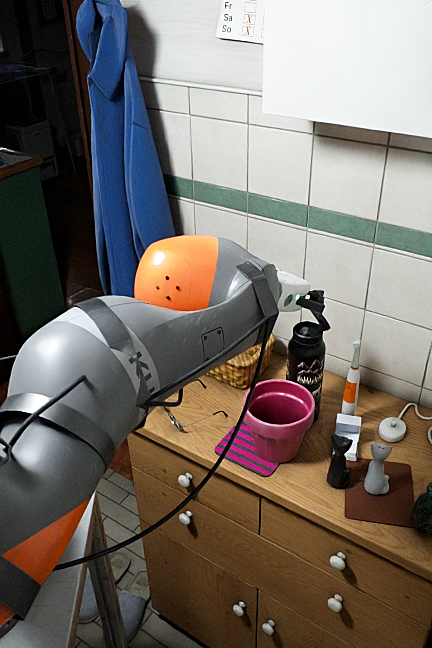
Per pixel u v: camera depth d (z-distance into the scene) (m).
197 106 1.298
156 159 1.337
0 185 2.713
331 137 1.157
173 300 0.670
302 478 1.166
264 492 1.155
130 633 1.760
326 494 1.131
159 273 0.670
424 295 1.202
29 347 0.543
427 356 1.266
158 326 0.581
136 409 0.556
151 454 1.360
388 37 0.867
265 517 1.220
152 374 0.567
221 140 1.305
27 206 2.878
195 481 1.307
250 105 1.223
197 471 1.284
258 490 1.164
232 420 1.308
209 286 0.665
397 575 1.070
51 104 5.402
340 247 1.261
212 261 0.670
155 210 1.372
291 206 1.282
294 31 0.942
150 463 1.382
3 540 0.436
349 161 1.157
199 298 0.667
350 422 1.215
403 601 1.095
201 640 1.689
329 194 1.216
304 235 1.299
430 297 1.196
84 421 0.509
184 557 1.508
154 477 1.402
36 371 0.525
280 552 1.249
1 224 2.782
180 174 1.418
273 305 0.663
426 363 1.276
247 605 1.439
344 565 1.113
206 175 1.374
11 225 2.832
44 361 0.526
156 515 1.486
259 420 1.118
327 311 1.361
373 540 1.045
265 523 1.230
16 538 0.445
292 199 1.272
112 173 1.343
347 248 1.252
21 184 2.809
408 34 0.850
